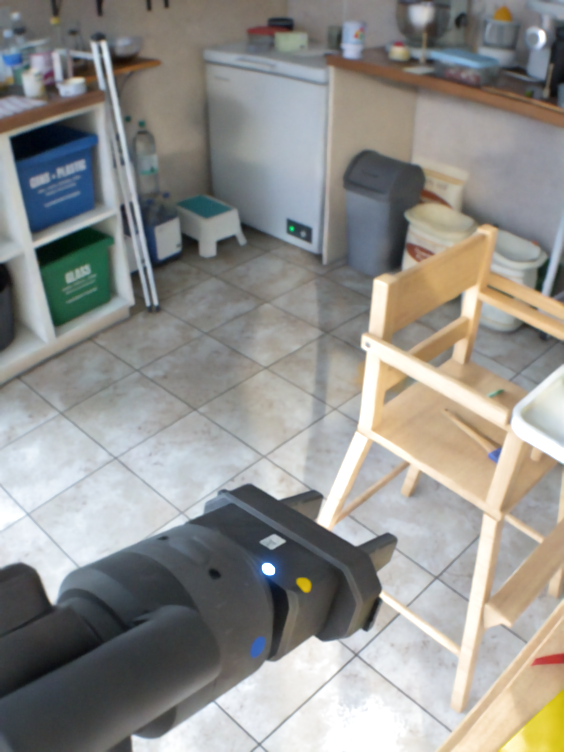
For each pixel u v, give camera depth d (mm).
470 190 2725
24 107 1774
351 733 1498
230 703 1552
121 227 2268
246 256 2928
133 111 2584
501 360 2405
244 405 2234
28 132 2249
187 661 254
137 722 239
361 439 1332
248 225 3149
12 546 1860
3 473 2050
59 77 1872
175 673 249
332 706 1544
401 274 1088
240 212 3060
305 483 1999
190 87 2695
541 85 1969
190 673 255
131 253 2714
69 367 2401
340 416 2193
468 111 2489
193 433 2148
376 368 1189
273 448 2097
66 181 2055
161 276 2823
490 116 2435
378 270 2771
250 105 2599
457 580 1767
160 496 1973
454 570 1788
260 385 2303
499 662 1606
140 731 303
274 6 2693
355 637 1661
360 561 369
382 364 1186
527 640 1644
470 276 1254
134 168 2634
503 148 2486
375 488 1666
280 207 2855
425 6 2061
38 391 2314
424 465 1244
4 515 1936
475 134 2536
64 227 2124
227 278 2796
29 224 2077
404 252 2648
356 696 1559
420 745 1476
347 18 2579
